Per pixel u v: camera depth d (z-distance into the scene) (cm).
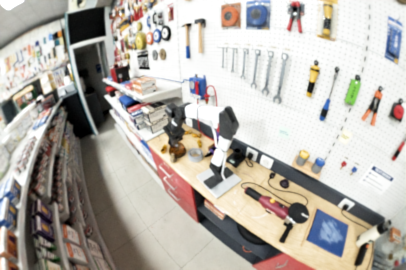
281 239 49.7
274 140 83.0
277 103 71.4
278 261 58.3
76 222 83.8
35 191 48.1
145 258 104.1
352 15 23.9
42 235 31.5
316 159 61.1
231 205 71.7
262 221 62.9
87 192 156.7
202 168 94.1
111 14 166.7
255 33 59.8
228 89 90.3
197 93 100.4
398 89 21.8
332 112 51.7
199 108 62.0
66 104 212.0
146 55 138.2
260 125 85.7
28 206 40.6
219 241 125.4
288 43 51.8
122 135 259.7
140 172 201.5
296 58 53.1
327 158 61.6
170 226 137.7
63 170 107.1
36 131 83.0
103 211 140.2
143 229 130.9
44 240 29.7
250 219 64.4
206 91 96.4
